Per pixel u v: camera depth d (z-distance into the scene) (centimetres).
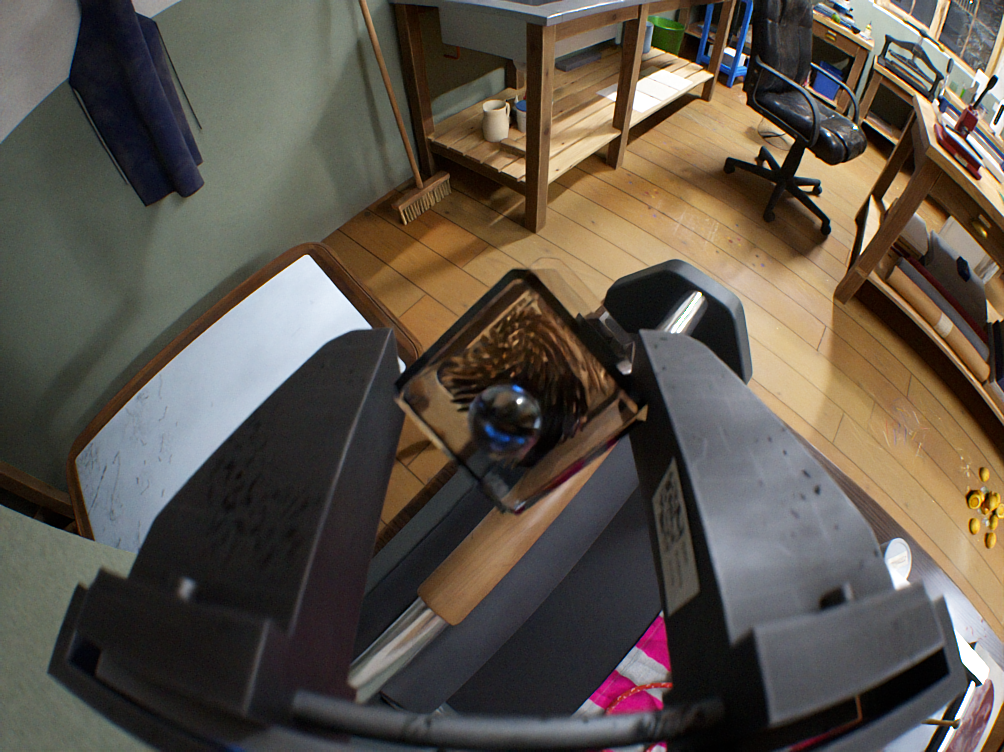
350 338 9.9
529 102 119.9
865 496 42.5
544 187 151.1
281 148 129.2
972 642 27.6
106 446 88.3
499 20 105.9
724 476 6.6
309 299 106.4
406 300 155.5
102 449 87.8
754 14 112.9
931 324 119.6
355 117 144.4
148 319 123.4
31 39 32.0
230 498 6.4
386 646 20.5
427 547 27.3
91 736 10.0
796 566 5.2
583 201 177.5
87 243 87.9
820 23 171.0
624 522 36.8
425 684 22.4
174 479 84.5
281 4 89.1
